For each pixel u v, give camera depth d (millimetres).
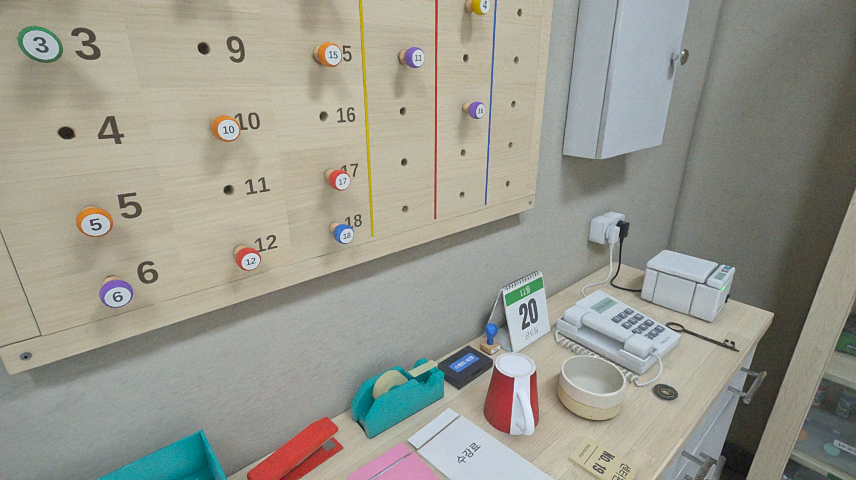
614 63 804
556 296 1074
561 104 881
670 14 895
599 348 844
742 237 1402
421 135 616
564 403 703
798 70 1202
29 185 353
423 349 802
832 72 1153
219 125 405
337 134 527
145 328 442
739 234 1406
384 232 620
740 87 1310
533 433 664
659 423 684
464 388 759
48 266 376
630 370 807
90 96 363
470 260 823
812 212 1254
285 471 567
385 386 668
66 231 377
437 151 645
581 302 949
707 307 953
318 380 655
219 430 566
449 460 612
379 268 674
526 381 641
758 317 985
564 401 702
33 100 341
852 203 918
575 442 648
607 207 1156
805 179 1248
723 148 1382
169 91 399
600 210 1133
